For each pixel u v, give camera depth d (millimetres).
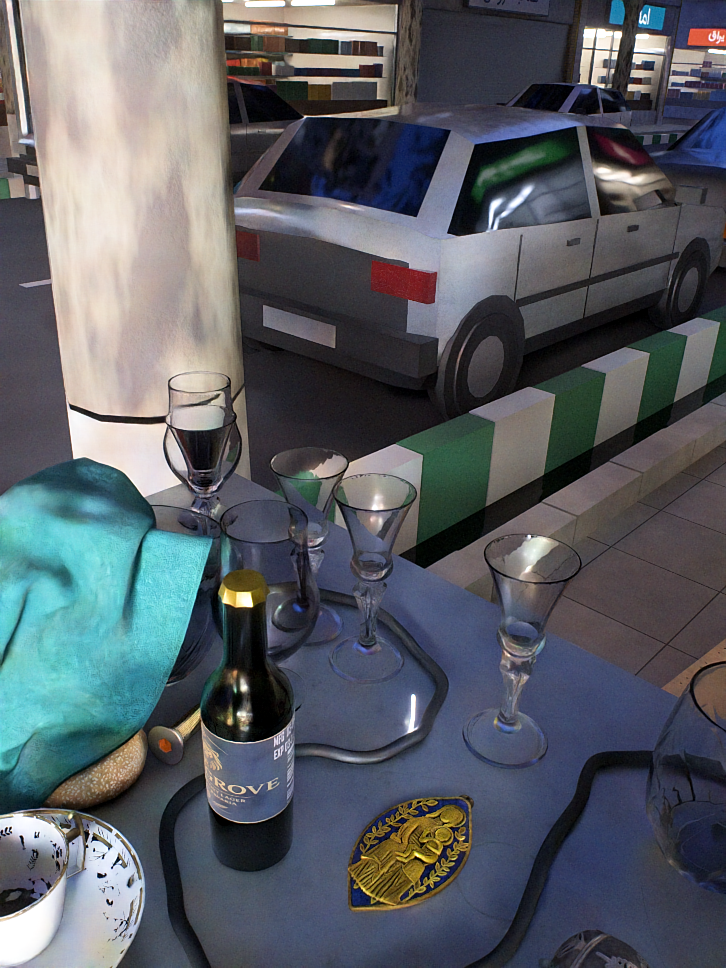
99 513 602
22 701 572
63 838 463
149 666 600
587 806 575
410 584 815
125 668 593
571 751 621
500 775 598
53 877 476
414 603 786
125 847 505
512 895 511
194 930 483
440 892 511
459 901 506
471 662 711
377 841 540
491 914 499
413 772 598
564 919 497
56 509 591
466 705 663
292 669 696
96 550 586
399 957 472
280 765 488
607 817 567
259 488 986
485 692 678
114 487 642
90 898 491
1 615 562
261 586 448
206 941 477
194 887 509
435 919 495
